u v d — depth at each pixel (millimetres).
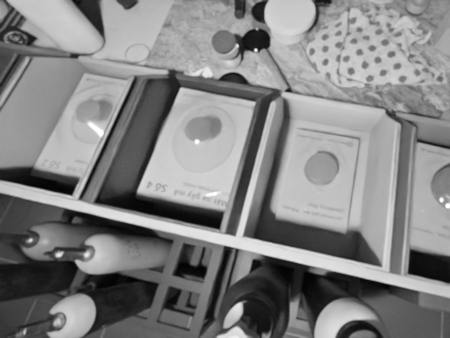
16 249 1277
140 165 360
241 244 390
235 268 1230
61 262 887
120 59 502
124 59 502
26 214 1330
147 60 496
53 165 380
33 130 376
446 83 468
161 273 891
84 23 460
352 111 389
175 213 403
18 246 1281
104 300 654
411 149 298
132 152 338
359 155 427
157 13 537
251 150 333
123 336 1151
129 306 743
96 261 608
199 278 1112
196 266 1127
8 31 523
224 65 473
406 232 270
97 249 614
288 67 485
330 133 440
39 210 1335
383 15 491
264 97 350
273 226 394
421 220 331
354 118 407
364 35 462
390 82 449
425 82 464
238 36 510
